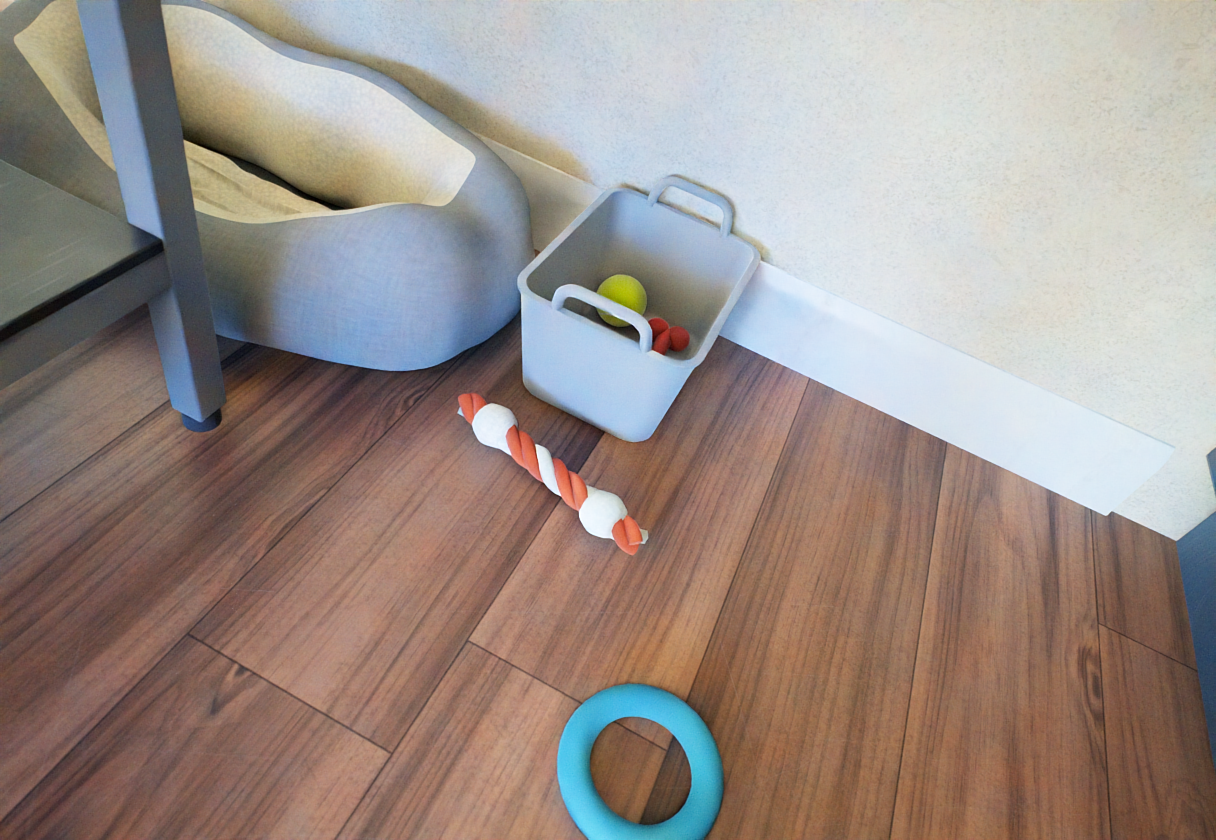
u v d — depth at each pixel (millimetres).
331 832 546
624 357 775
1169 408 878
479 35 951
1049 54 729
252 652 620
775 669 716
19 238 555
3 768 529
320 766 574
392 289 744
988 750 709
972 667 768
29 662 578
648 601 736
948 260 881
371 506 739
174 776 548
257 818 542
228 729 577
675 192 969
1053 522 944
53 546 642
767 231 949
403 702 619
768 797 633
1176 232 773
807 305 971
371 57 1031
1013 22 725
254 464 741
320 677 618
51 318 529
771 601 768
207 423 748
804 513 860
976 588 841
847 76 810
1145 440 905
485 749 609
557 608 709
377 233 738
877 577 820
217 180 934
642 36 872
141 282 589
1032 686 769
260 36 951
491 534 748
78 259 554
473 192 817
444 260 748
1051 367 906
